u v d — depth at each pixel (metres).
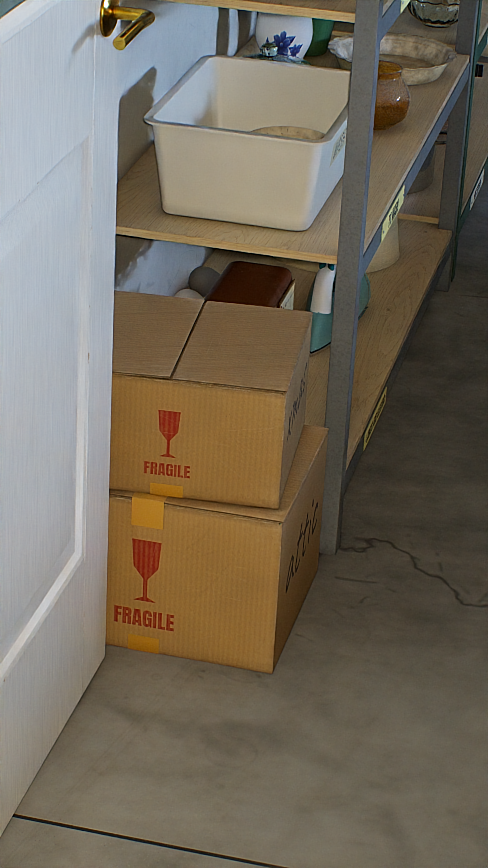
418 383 4.054
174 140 3.265
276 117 3.590
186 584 3.080
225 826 2.777
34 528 2.670
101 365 2.849
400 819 2.810
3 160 2.320
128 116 3.490
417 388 4.034
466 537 3.517
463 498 3.641
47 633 2.790
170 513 3.034
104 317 2.826
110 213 2.777
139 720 2.987
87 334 2.764
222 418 2.972
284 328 3.131
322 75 3.548
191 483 3.026
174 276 3.975
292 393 3.024
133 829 2.761
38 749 2.833
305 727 2.993
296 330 3.127
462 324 4.324
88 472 2.867
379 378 3.732
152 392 2.971
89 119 2.618
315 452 3.196
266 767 2.901
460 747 2.968
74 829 2.755
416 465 3.744
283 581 3.076
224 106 3.606
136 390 2.973
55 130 2.488
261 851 2.733
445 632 3.243
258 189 3.274
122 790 2.837
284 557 3.053
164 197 3.325
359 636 3.220
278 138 3.207
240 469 3.004
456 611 3.301
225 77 3.589
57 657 2.857
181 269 4.021
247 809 2.813
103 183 2.722
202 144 3.256
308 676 3.112
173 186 3.308
